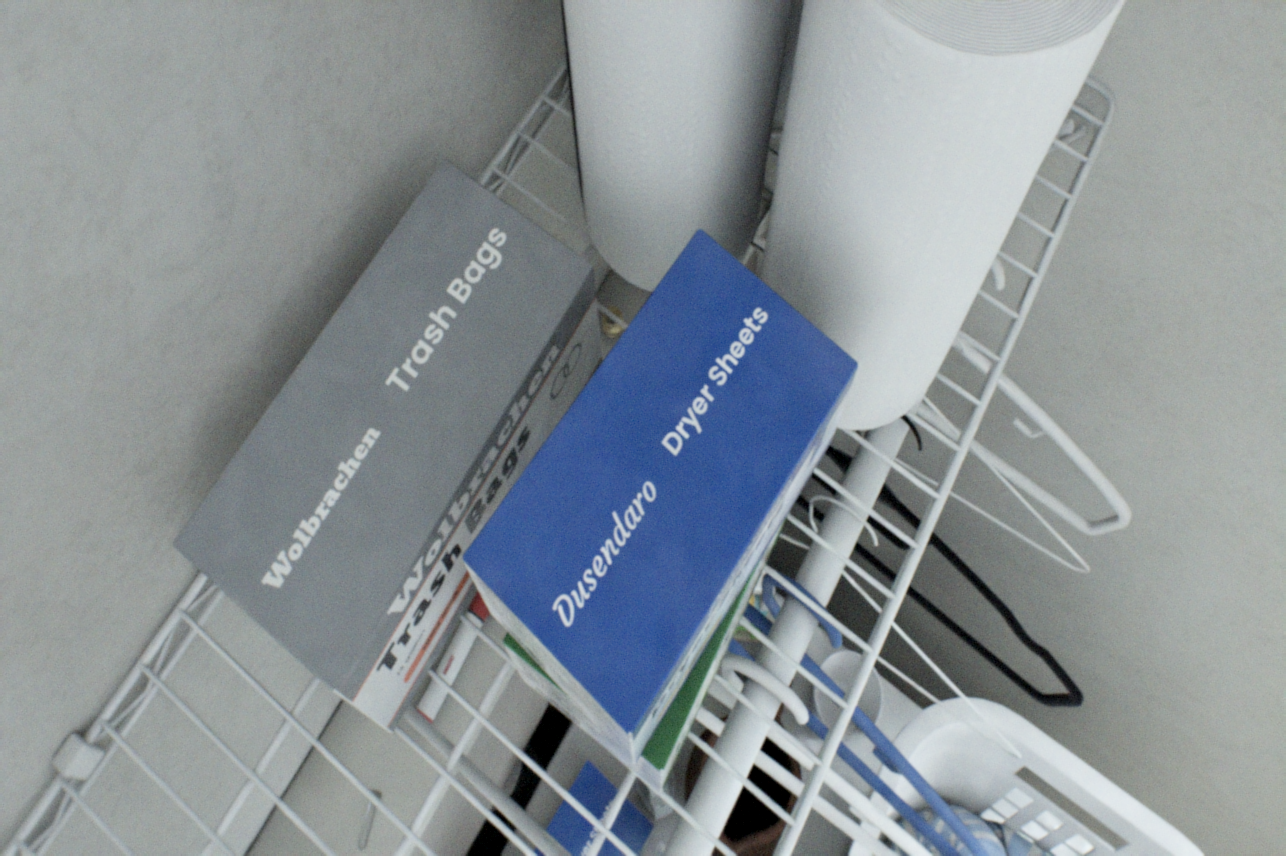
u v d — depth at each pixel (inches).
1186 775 52.95
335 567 17.78
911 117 14.57
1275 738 44.66
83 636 19.62
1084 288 32.90
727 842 36.95
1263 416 31.73
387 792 31.86
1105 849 36.86
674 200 21.30
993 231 17.19
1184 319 31.05
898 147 15.17
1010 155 15.16
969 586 53.99
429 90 22.38
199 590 22.63
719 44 17.74
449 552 19.30
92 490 18.09
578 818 40.94
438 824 35.77
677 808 20.28
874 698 43.12
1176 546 39.48
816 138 16.72
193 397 19.54
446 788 32.36
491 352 19.34
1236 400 32.00
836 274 18.60
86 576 18.95
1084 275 32.49
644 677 15.15
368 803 31.74
